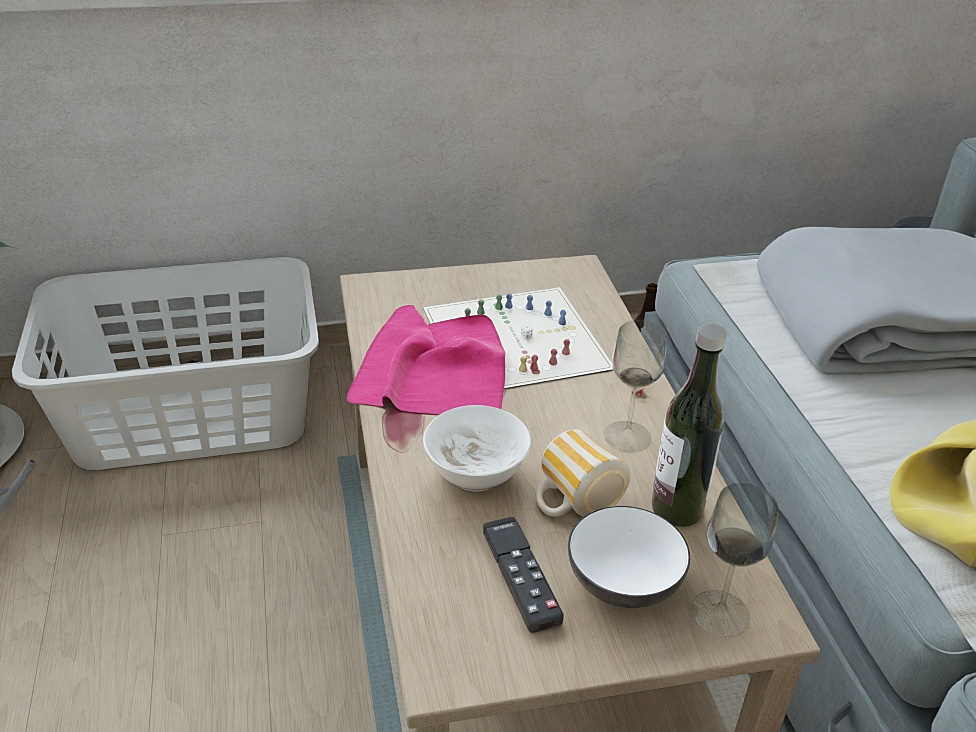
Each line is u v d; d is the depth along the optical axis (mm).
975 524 1258
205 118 2032
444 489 1372
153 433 2131
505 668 1136
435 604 1208
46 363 2023
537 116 2192
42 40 1875
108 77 1941
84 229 2117
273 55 1986
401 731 1567
